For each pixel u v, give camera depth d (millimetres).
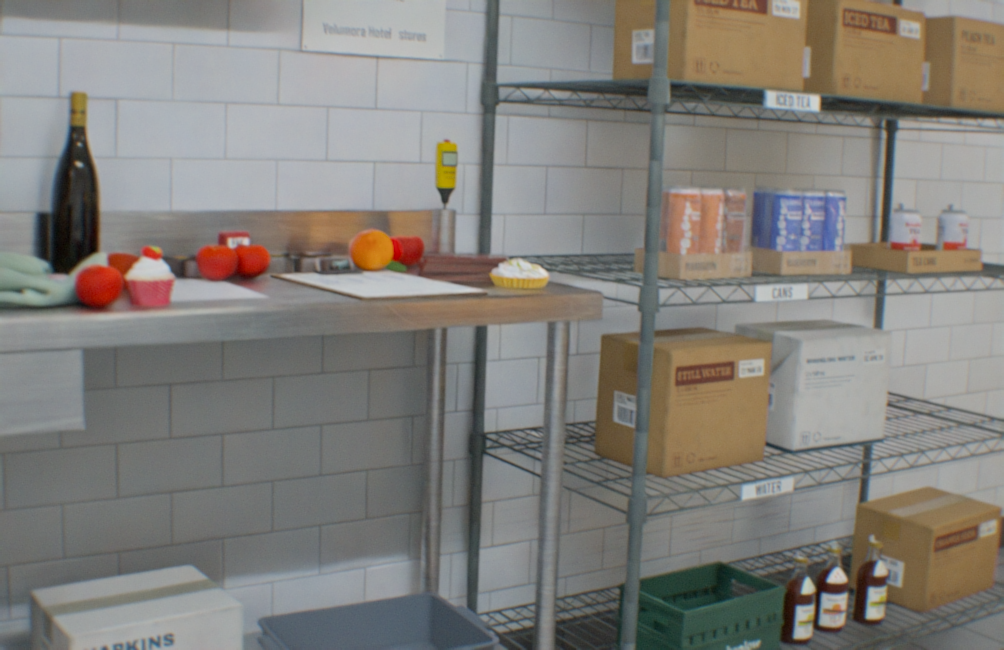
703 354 2235
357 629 2214
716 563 2507
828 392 2449
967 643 2902
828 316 3086
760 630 2343
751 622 2329
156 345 2180
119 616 1921
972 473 3512
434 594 2278
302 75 2259
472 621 2154
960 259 2573
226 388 2262
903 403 2977
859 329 2541
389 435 2458
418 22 2359
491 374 2567
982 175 3356
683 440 2236
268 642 2029
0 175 1997
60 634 1868
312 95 2275
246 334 1711
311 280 1993
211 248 1953
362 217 2336
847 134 3040
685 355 2210
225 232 2045
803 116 2904
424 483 2442
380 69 2341
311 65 2265
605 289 2696
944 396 3389
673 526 2898
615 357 2313
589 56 2592
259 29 2202
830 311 3088
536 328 2612
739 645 2319
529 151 2544
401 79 2367
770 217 2375
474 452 2519
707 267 2196
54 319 1567
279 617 2140
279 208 2270
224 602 2005
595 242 2664
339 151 2319
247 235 2065
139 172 2122
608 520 2788
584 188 2630
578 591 2770
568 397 2681
